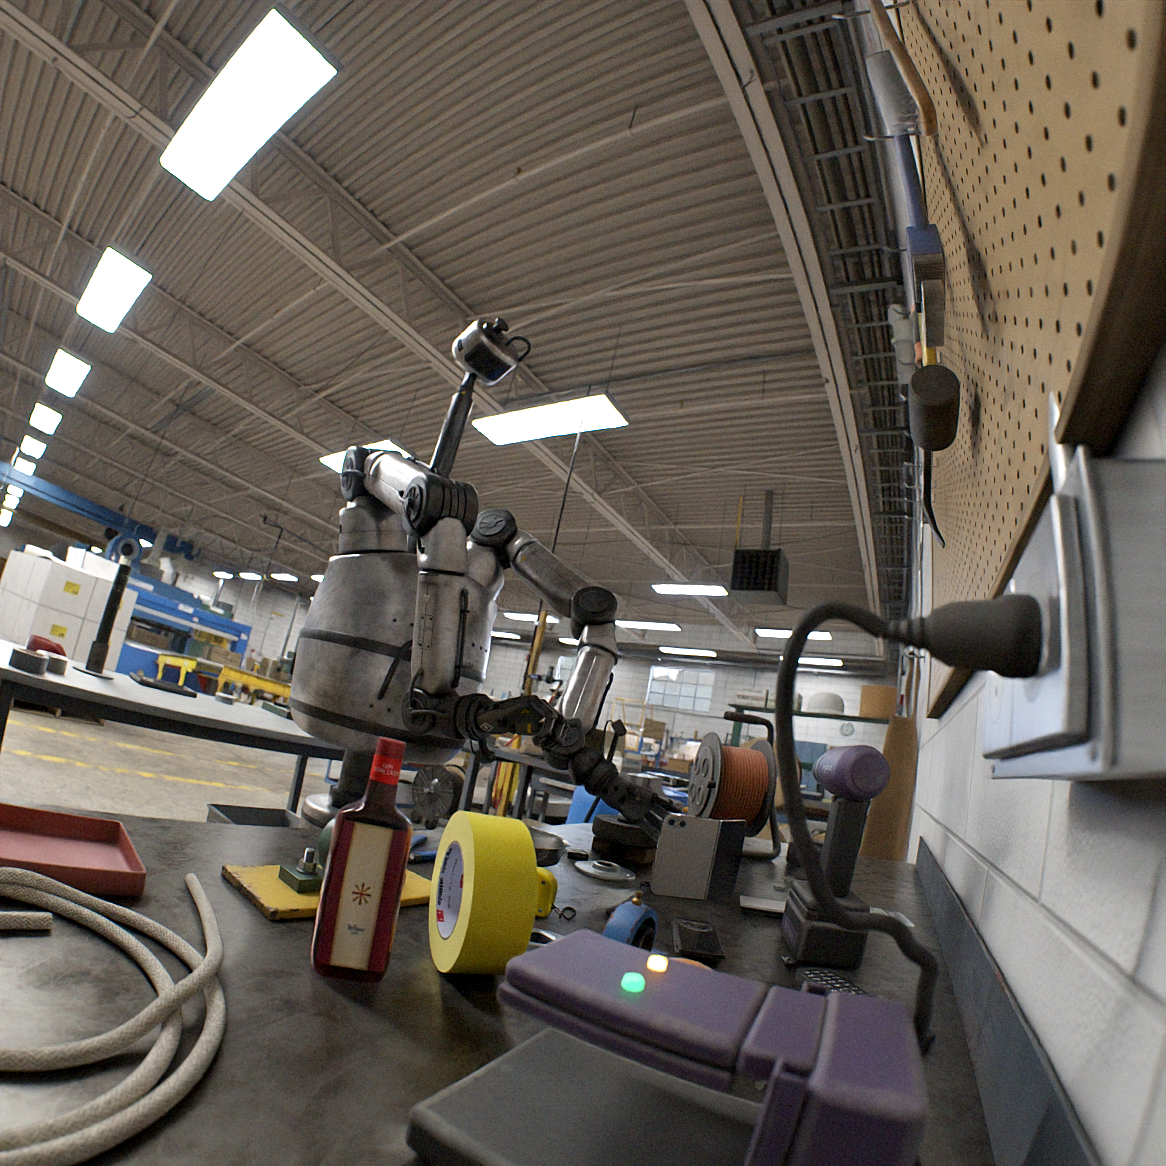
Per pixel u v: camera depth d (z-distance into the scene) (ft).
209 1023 0.662
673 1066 0.525
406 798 14.327
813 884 0.685
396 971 1.126
